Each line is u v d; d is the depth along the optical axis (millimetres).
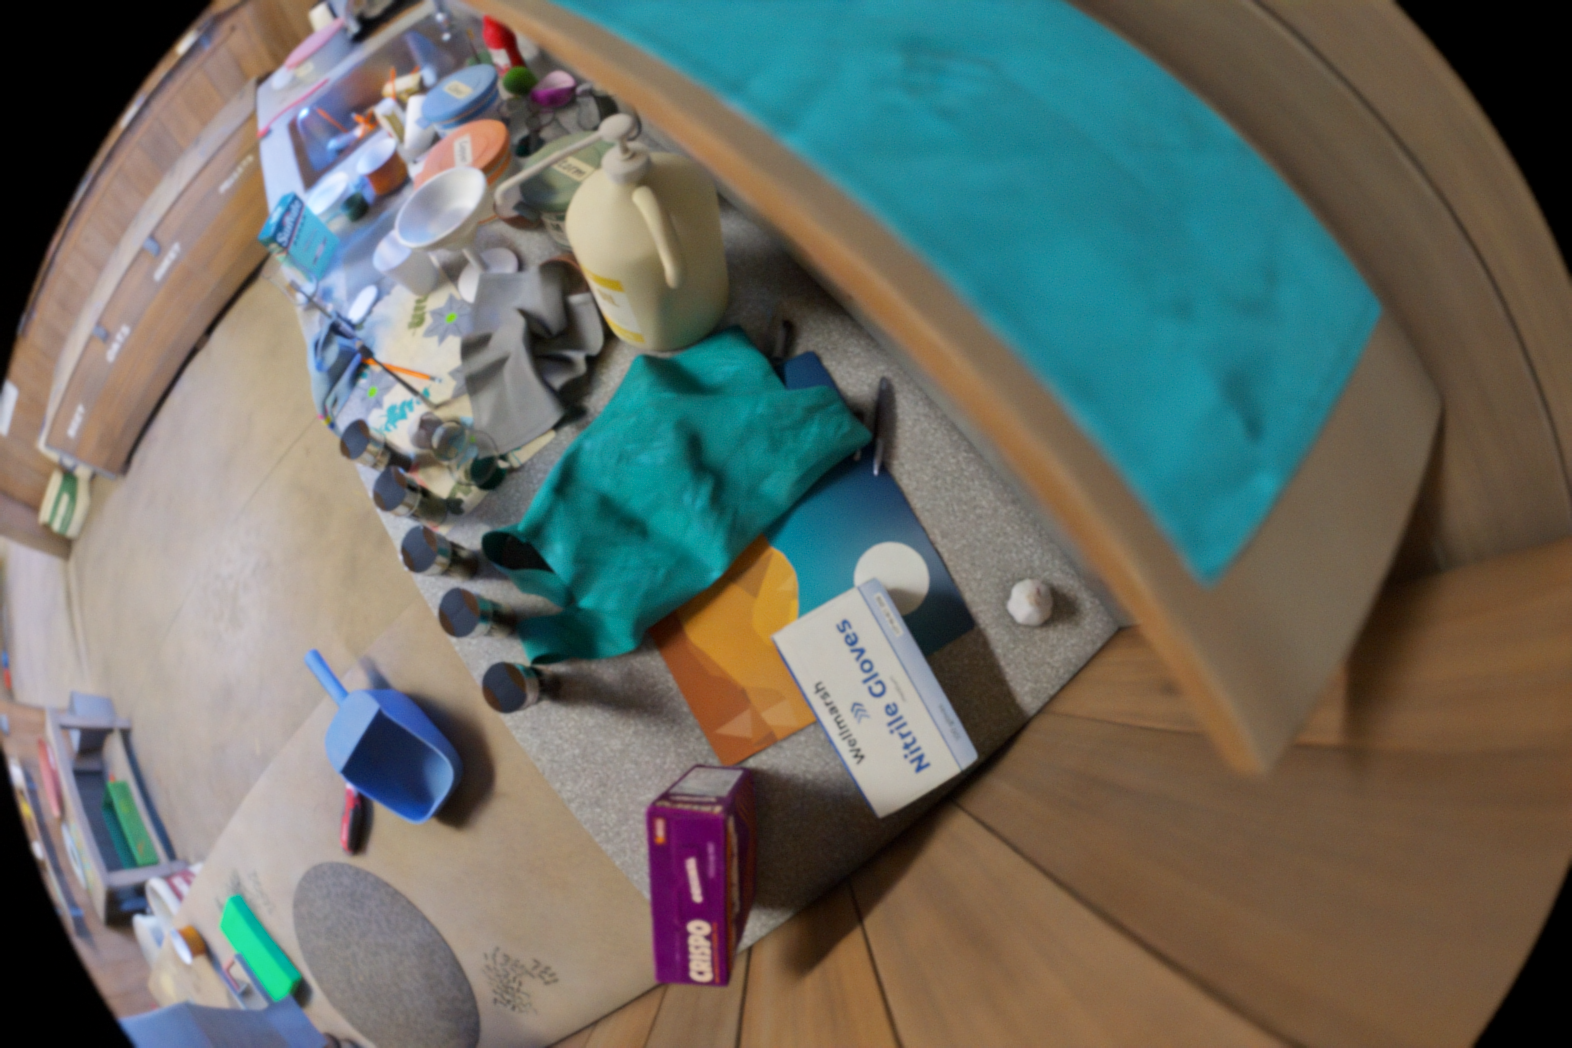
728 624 701
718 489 688
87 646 1472
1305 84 138
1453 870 104
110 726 1269
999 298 171
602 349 746
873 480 728
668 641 697
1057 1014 248
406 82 946
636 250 542
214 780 1464
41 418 878
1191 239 179
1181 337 171
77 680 1432
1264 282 178
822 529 718
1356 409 174
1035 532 728
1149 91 193
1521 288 80
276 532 1604
